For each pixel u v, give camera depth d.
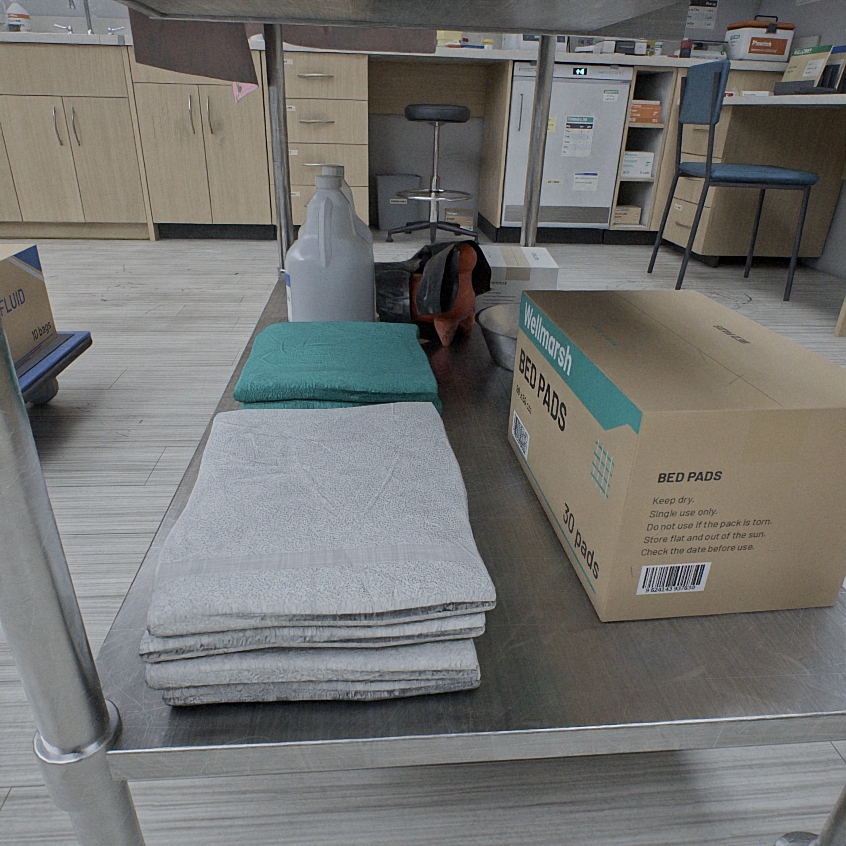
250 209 3.253
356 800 0.665
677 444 0.472
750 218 3.001
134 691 0.467
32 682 0.383
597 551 0.549
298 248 1.069
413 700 0.468
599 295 0.745
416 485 0.537
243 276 2.665
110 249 3.075
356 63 3.003
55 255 2.927
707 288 2.717
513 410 0.810
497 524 0.671
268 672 0.441
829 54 2.781
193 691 0.448
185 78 2.972
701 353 0.572
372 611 0.420
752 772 0.706
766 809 0.668
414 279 1.181
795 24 3.278
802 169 2.920
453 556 0.460
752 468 0.490
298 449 0.586
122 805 0.458
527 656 0.509
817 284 2.851
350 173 3.217
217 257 2.979
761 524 0.517
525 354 0.749
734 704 0.472
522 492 0.729
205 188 3.192
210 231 3.360
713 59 3.099
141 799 0.659
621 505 0.498
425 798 0.669
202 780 0.679
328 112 3.086
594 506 0.553
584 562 0.579
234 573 0.434
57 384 1.491
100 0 3.314
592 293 0.752
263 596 0.416
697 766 0.711
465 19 0.691
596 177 3.330
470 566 0.454
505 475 0.762
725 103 2.738
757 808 0.668
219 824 0.638
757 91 3.048
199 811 0.649
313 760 0.441
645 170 3.384
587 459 0.566
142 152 3.099
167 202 3.206
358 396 0.731
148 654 0.423
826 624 0.550
